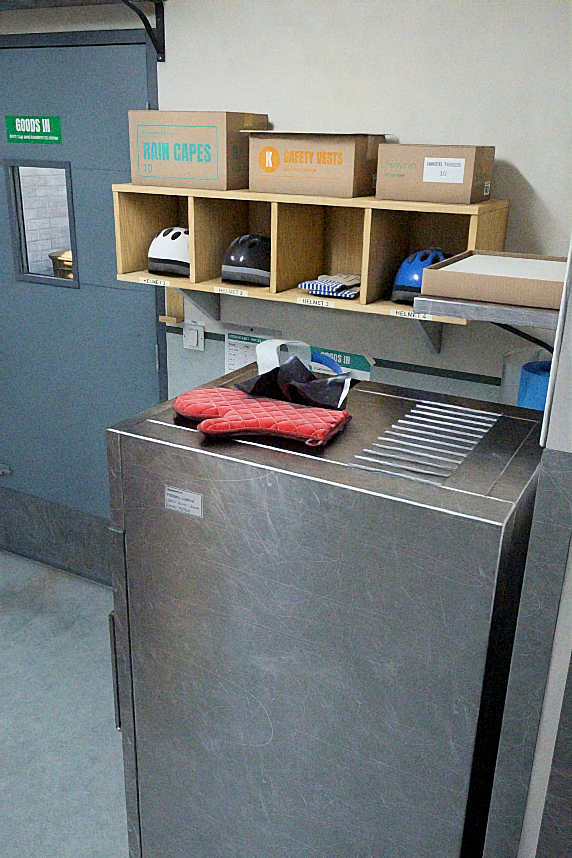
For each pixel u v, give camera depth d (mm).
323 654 1142
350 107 2152
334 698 1157
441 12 1970
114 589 1323
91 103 2563
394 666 1086
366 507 1029
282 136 1984
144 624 1310
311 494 1065
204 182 2126
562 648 862
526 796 943
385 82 2087
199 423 1247
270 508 1106
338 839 1243
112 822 2150
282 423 1183
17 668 2754
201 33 2298
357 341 2358
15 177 2855
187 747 1353
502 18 1909
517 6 1886
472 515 962
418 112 2070
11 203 2859
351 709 1148
